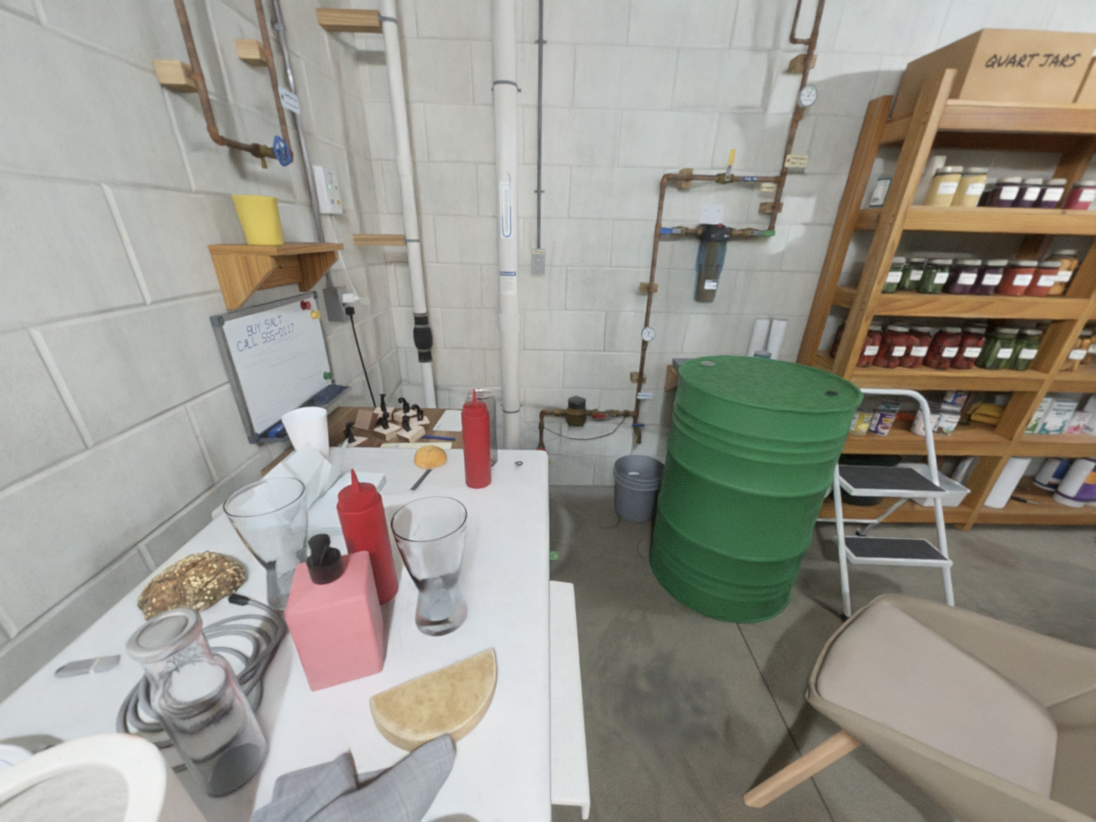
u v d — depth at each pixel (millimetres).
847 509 2080
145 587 571
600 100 1680
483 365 2142
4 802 285
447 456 982
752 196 1831
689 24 1583
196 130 886
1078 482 2104
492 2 1495
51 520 636
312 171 1318
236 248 921
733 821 1061
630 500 2097
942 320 2065
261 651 522
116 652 516
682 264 1944
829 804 1097
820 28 1592
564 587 648
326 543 439
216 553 634
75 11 657
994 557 1975
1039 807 629
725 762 1179
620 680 1389
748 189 1817
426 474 896
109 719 447
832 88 1669
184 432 869
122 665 501
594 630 1561
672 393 2216
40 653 625
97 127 692
